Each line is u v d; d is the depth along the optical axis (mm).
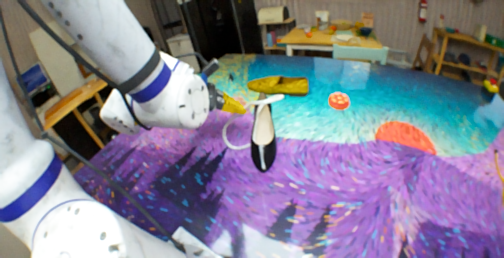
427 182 263
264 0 2224
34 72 1822
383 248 210
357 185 346
